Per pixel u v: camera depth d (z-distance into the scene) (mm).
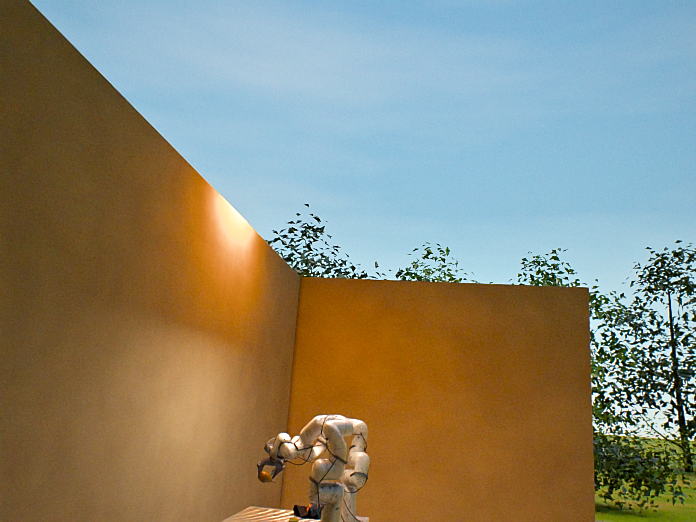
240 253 4155
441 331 5617
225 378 3941
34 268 2062
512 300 5594
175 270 3152
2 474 1941
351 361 5668
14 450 1993
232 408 4094
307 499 5418
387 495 5329
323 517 2855
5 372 1940
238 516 3721
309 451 3460
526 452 5252
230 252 3959
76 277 2300
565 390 5332
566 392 5327
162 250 2998
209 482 3721
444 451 5351
